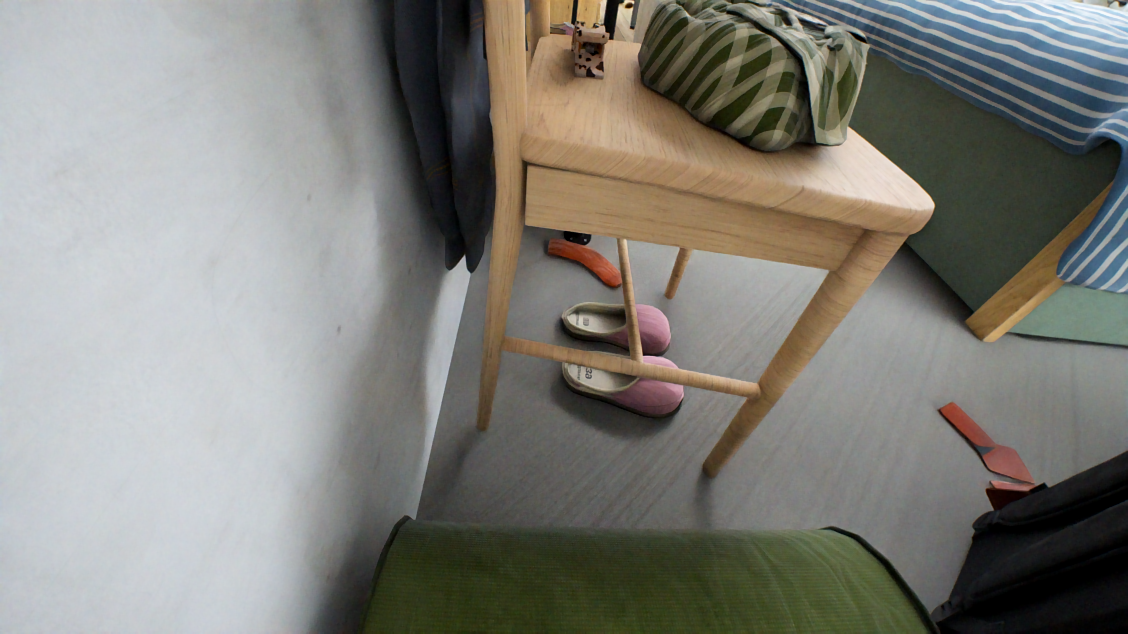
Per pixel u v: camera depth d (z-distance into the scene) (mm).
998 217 811
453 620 238
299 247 216
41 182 93
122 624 120
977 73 832
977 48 844
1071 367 800
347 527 298
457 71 324
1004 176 801
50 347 98
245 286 175
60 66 95
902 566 503
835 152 317
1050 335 807
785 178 270
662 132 308
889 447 629
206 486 157
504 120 273
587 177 294
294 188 207
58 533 101
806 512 546
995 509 550
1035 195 741
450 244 492
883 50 1105
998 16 829
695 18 348
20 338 90
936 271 951
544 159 288
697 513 535
